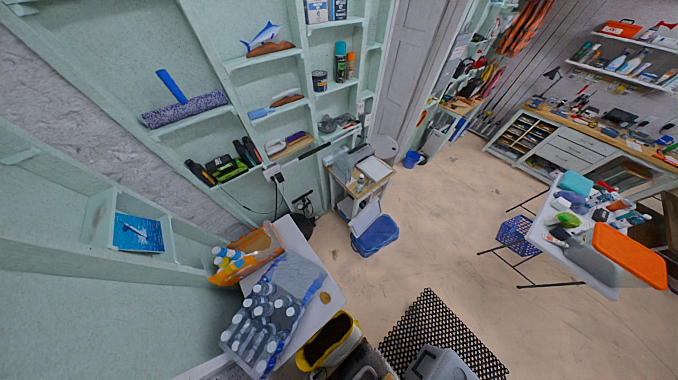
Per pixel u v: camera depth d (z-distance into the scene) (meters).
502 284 1.672
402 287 1.677
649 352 1.302
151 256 0.667
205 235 1.051
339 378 1.041
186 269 0.692
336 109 1.191
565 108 2.089
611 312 1.492
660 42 1.377
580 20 1.752
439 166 2.690
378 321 1.515
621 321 1.446
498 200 2.288
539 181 2.492
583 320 1.467
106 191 0.566
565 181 1.476
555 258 1.148
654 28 1.377
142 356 0.439
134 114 0.562
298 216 1.564
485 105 2.947
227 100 0.676
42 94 0.378
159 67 0.533
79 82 0.401
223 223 1.136
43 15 0.338
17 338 0.267
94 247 0.413
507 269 1.756
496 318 1.506
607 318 1.466
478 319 1.506
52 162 0.443
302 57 0.720
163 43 0.503
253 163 0.955
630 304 1.522
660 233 1.796
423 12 1.393
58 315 0.335
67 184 0.494
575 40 1.856
